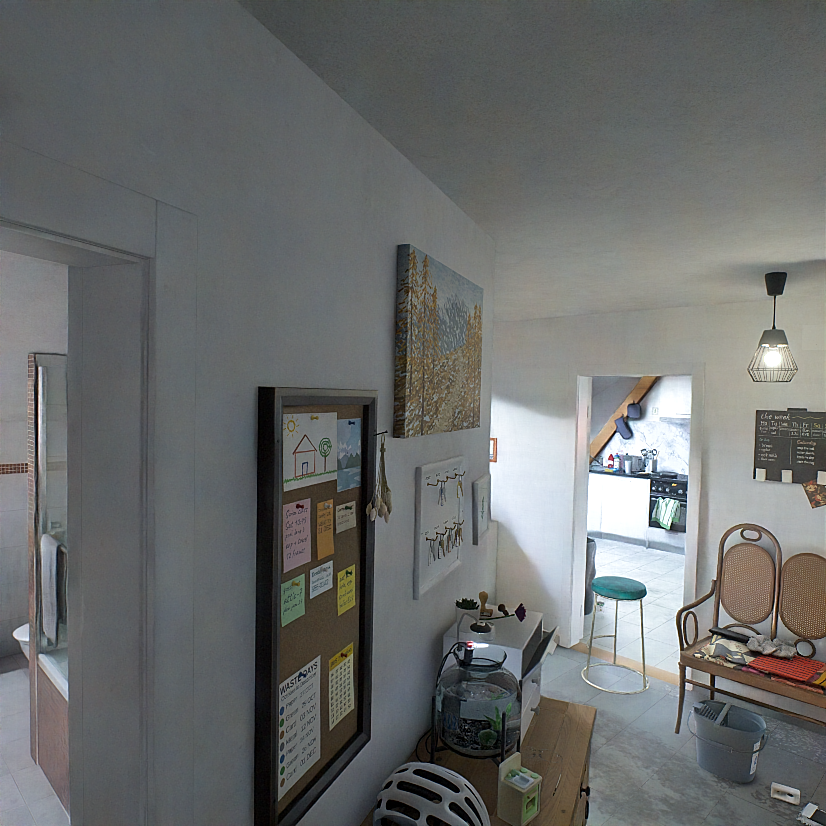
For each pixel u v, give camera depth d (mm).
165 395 799
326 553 1207
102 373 809
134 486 791
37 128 642
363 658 1355
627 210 1929
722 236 2201
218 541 935
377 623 1480
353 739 1332
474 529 2202
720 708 3144
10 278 2972
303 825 1192
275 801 1037
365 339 1370
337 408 1235
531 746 1750
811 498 3370
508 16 953
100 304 808
